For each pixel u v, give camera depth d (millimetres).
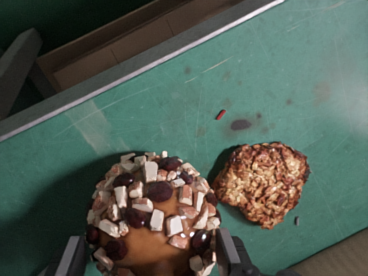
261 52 246
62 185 257
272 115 269
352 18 250
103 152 253
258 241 323
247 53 244
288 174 274
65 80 778
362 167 311
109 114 242
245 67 248
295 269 340
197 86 246
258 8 233
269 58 249
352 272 317
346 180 314
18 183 249
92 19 967
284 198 279
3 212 256
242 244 206
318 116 279
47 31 957
